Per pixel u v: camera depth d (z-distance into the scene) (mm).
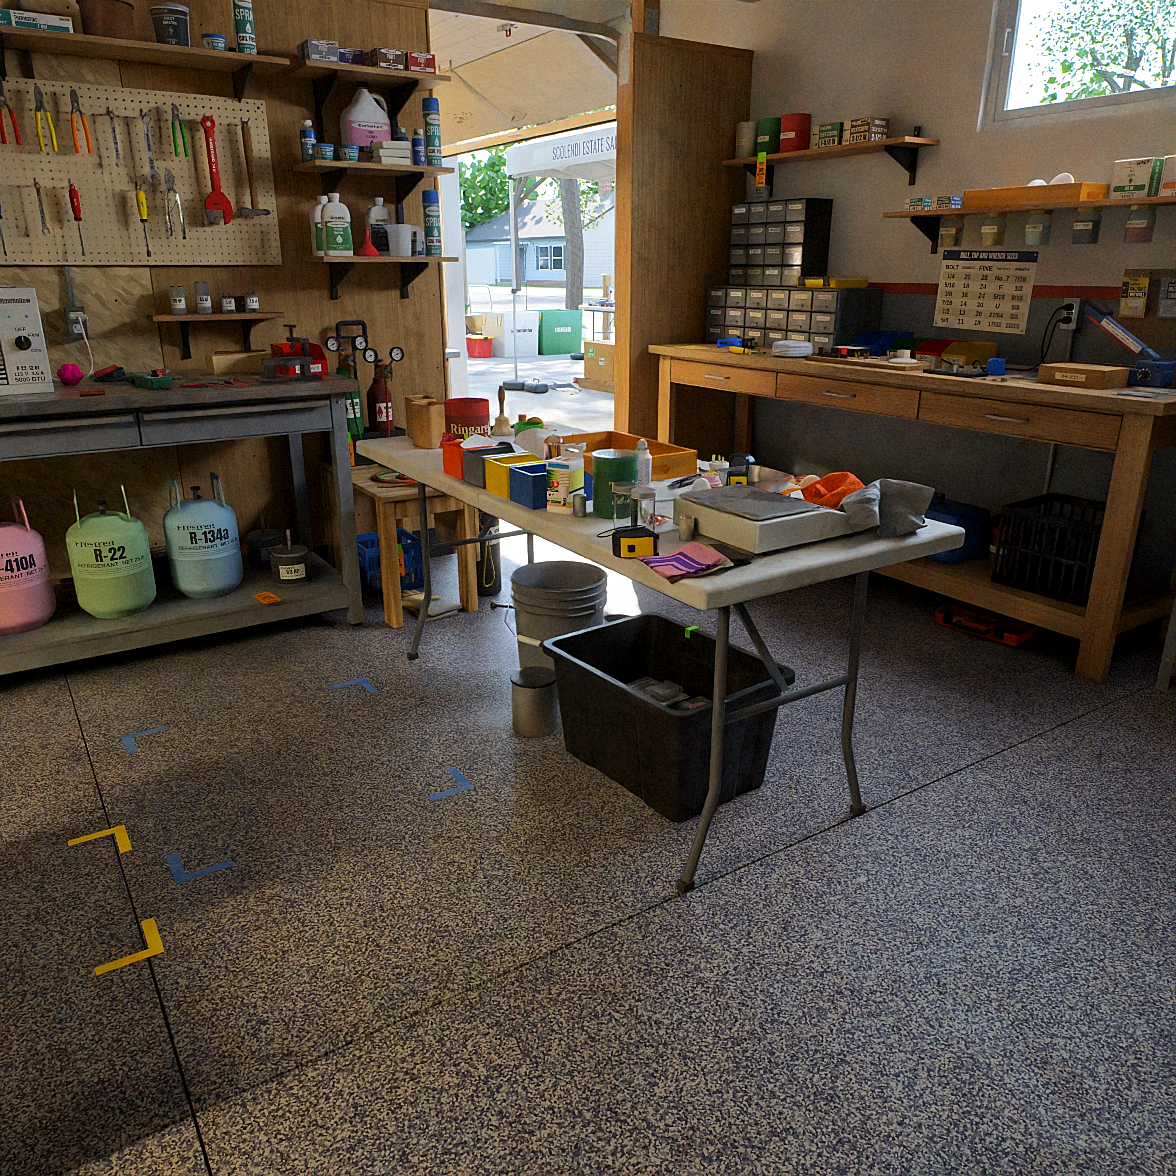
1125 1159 1401
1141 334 3209
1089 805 2312
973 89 3581
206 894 1987
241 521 3753
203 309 3365
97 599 3029
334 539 3869
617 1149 1415
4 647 2858
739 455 2384
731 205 4646
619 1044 1604
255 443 3699
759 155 4261
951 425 3262
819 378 3730
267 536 3570
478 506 2312
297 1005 1689
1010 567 3378
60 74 3040
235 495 3712
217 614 3163
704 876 2043
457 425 2652
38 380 2822
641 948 1829
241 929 1882
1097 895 1983
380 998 1705
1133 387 2954
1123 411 2728
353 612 3433
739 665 2428
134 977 1757
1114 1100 1499
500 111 6092
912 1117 1468
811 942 1845
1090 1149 1416
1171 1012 1674
